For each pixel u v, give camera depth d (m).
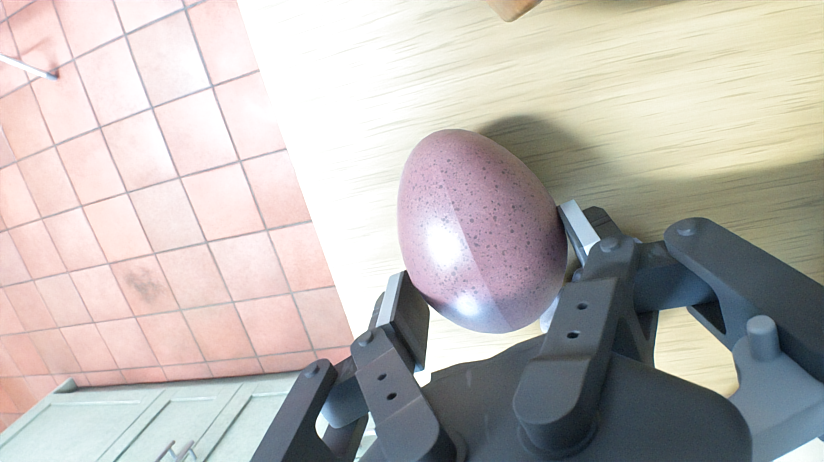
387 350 0.132
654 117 0.172
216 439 1.128
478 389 0.102
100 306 1.511
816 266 0.179
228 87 1.142
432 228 0.148
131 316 1.497
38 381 1.755
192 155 1.231
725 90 0.164
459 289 0.149
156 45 1.136
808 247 0.177
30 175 1.371
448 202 0.146
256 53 0.193
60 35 1.175
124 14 1.121
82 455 1.196
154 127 1.223
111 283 1.461
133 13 1.116
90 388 1.673
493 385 0.101
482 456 0.085
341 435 0.140
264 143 1.179
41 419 1.442
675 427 0.071
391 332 0.150
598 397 0.082
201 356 1.497
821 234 0.174
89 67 1.194
